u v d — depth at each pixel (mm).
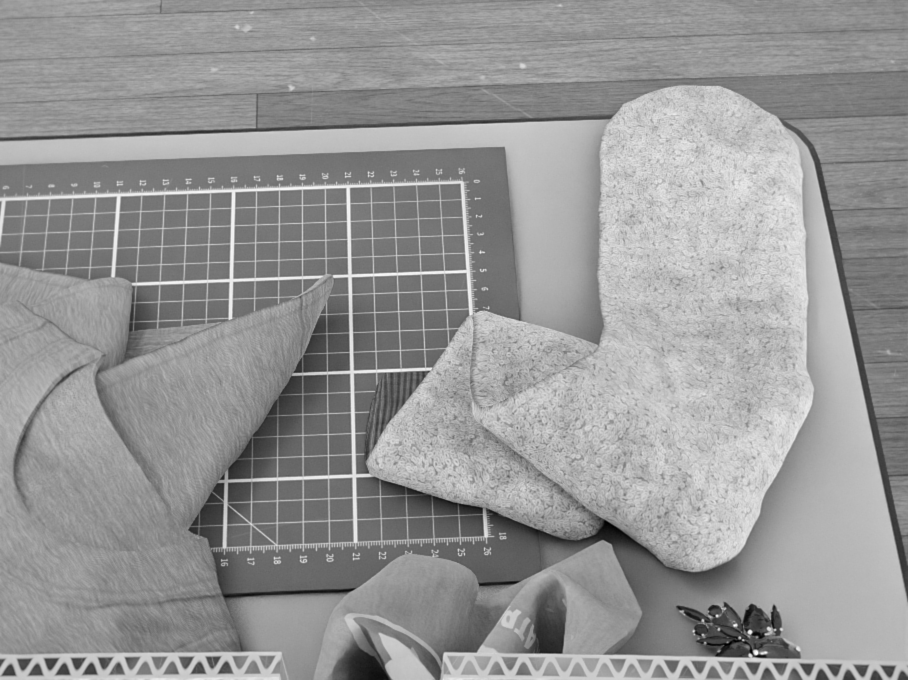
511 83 1906
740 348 777
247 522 742
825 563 734
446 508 745
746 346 778
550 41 1941
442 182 845
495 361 745
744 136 851
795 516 746
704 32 1949
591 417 714
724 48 1936
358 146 861
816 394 781
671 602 724
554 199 843
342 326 798
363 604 665
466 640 695
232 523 741
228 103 1890
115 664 448
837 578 730
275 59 1926
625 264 808
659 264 810
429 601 680
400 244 824
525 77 1911
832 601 724
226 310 803
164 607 699
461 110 1884
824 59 1927
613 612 656
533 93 1898
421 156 854
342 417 771
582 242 828
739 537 719
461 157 854
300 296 769
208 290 809
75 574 695
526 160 856
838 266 821
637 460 713
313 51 1932
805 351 784
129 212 835
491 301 806
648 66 1920
